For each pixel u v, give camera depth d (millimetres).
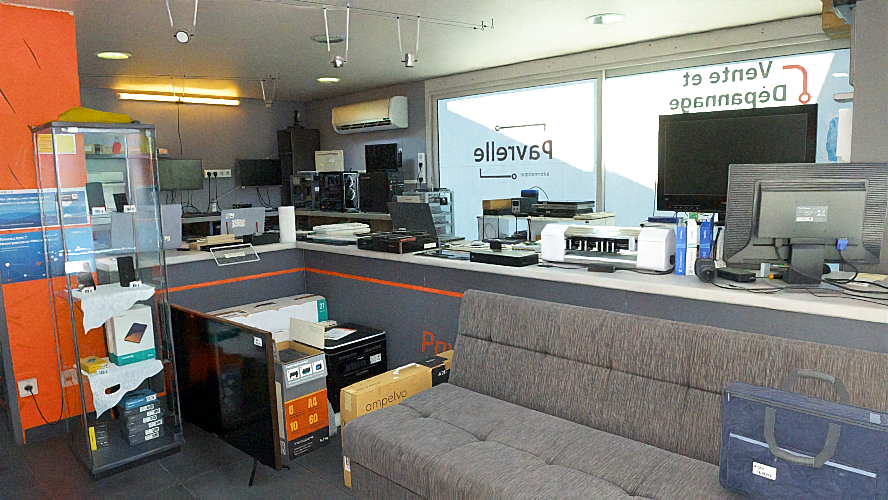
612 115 4345
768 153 3344
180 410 3000
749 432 1515
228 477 2531
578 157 4530
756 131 3375
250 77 5086
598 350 2092
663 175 3792
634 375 1991
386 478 1990
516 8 3139
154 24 3209
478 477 1710
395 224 3580
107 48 3732
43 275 2870
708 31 3707
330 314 3634
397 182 5275
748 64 3654
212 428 2781
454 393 2365
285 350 2911
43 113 2819
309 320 3497
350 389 2392
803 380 1641
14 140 2737
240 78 5118
